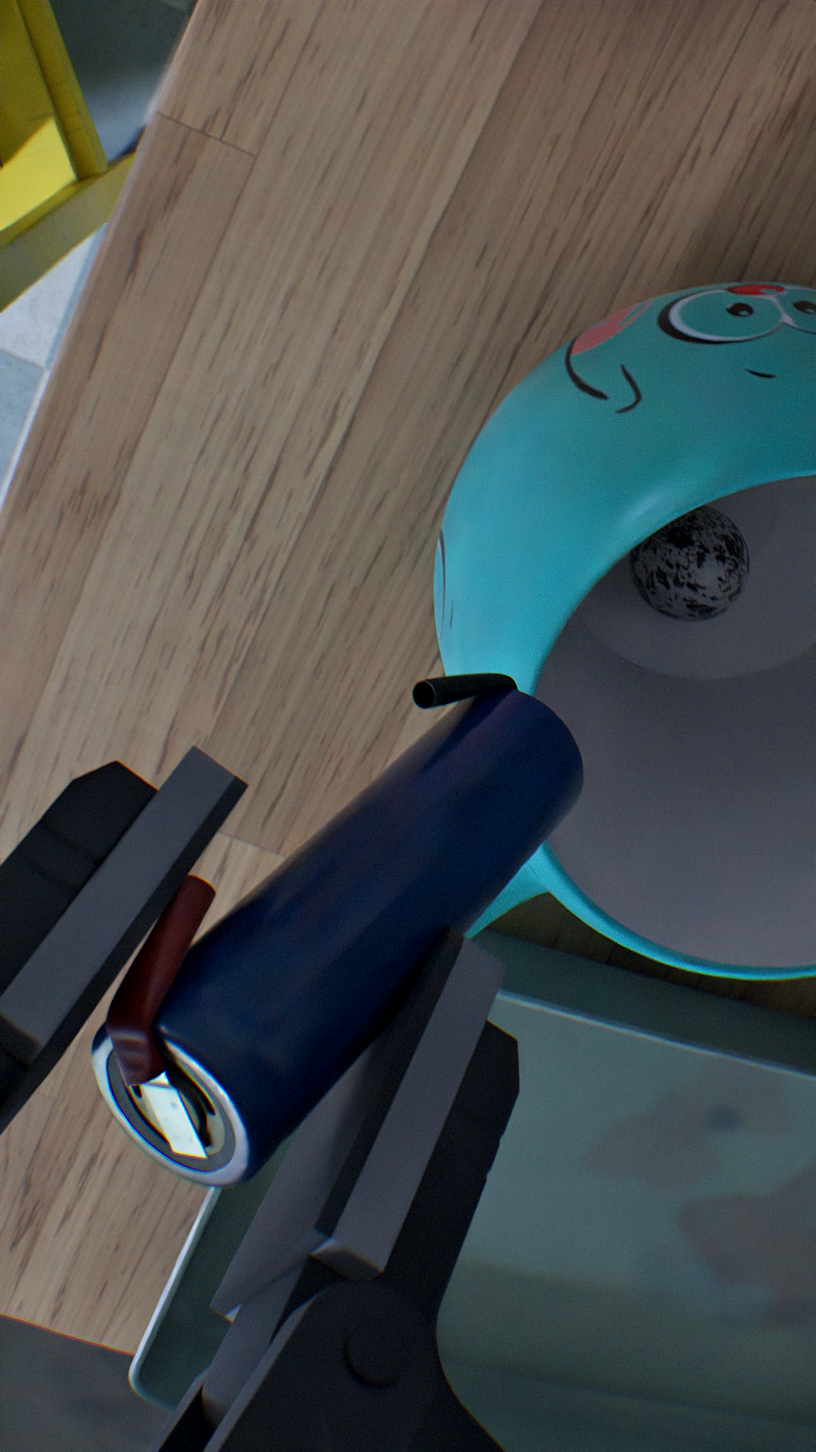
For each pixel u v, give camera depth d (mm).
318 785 354
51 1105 376
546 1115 386
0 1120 111
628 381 252
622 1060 382
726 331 257
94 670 340
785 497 337
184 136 308
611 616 331
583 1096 385
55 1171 384
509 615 235
